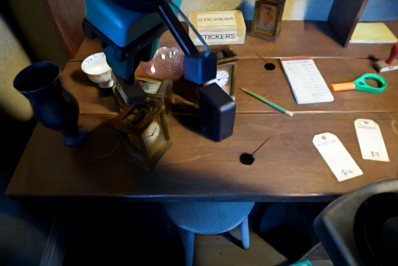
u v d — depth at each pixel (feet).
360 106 1.968
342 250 1.011
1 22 2.629
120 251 3.461
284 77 2.191
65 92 1.529
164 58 2.397
